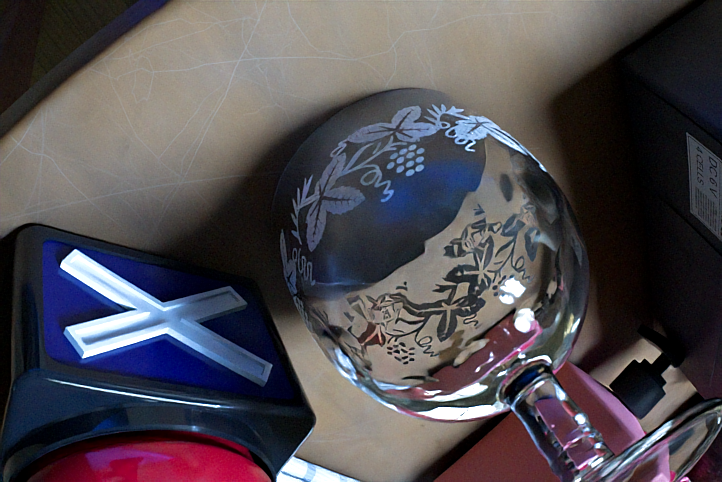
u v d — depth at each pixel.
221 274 0.225
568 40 0.228
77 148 0.181
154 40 0.171
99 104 0.176
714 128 0.197
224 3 0.173
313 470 0.323
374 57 0.203
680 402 0.548
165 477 0.145
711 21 0.227
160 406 0.159
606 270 0.332
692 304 0.300
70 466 0.141
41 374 0.140
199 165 0.202
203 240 0.220
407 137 0.185
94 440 0.150
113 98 0.177
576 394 0.352
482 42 0.215
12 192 0.179
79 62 0.173
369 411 0.321
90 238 0.201
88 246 0.194
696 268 0.273
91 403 0.151
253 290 0.228
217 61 0.183
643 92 0.232
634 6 0.230
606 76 0.247
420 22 0.201
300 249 0.193
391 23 0.197
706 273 0.264
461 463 0.375
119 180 0.193
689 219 0.256
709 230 0.241
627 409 0.350
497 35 0.215
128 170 0.193
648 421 0.531
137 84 0.177
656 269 0.329
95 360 0.157
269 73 0.192
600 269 0.329
